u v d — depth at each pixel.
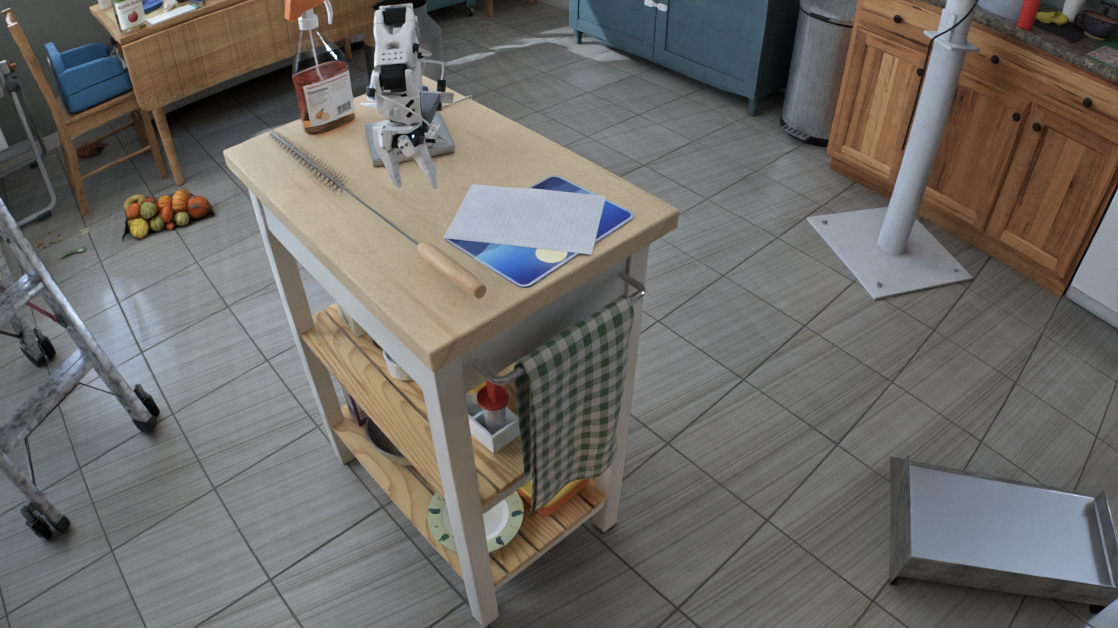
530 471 1.140
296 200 1.065
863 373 2.030
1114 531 1.411
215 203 2.697
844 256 2.438
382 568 1.559
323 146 1.194
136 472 1.715
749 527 1.650
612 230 1.002
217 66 2.565
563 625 1.467
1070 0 2.061
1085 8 2.148
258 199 1.224
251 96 3.473
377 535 1.625
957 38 1.881
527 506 1.516
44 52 2.895
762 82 3.143
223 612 1.441
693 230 2.555
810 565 1.566
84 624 1.369
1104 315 2.201
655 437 1.860
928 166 2.193
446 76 3.572
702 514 1.681
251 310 2.213
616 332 1.026
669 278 2.350
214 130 3.194
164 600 1.445
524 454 1.095
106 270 2.376
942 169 2.419
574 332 0.977
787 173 2.880
